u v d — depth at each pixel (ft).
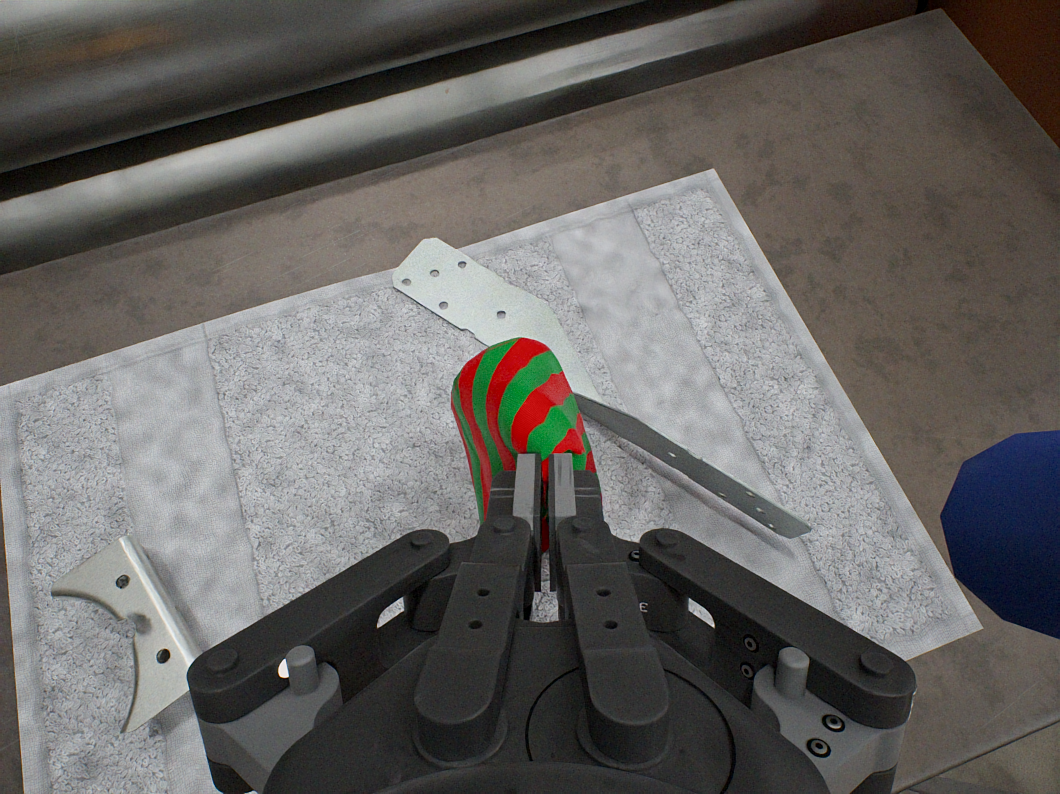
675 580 0.480
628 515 0.908
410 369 0.991
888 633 0.849
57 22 0.895
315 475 0.932
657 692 0.345
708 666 0.479
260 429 0.958
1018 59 1.349
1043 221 1.096
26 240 1.179
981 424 0.967
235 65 0.996
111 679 0.836
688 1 1.308
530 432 0.671
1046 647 0.855
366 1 0.985
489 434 0.746
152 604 0.809
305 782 0.335
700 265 1.053
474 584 0.442
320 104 1.220
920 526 0.899
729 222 1.083
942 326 1.026
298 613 0.446
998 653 0.853
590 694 0.345
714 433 0.950
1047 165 1.138
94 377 0.990
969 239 1.084
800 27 1.365
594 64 1.295
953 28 1.258
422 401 0.972
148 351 1.005
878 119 1.178
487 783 0.234
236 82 1.023
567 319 1.020
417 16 1.027
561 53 1.279
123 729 0.759
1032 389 0.986
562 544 0.510
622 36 1.294
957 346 1.013
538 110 1.306
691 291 1.036
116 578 0.820
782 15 1.345
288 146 1.222
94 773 0.798
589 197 1.120
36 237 1.181
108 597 0.812
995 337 1.018
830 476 0.926
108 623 0.861
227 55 0.980
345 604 0.453
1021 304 1.039
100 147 1.176
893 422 0.969
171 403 0.973
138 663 0.784
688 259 1.058
